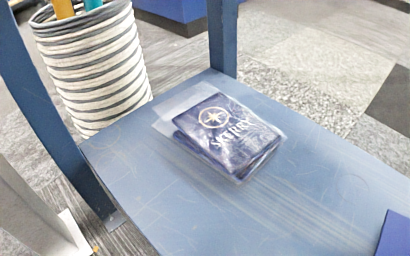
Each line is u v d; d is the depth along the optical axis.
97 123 0.654
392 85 0.898
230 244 0.329
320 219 0.344
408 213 0.330
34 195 0.440
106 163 0.438
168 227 0.350
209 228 0.347
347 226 0.331
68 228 0.545
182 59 1.077
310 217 0.348
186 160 0.436
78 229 0.544
